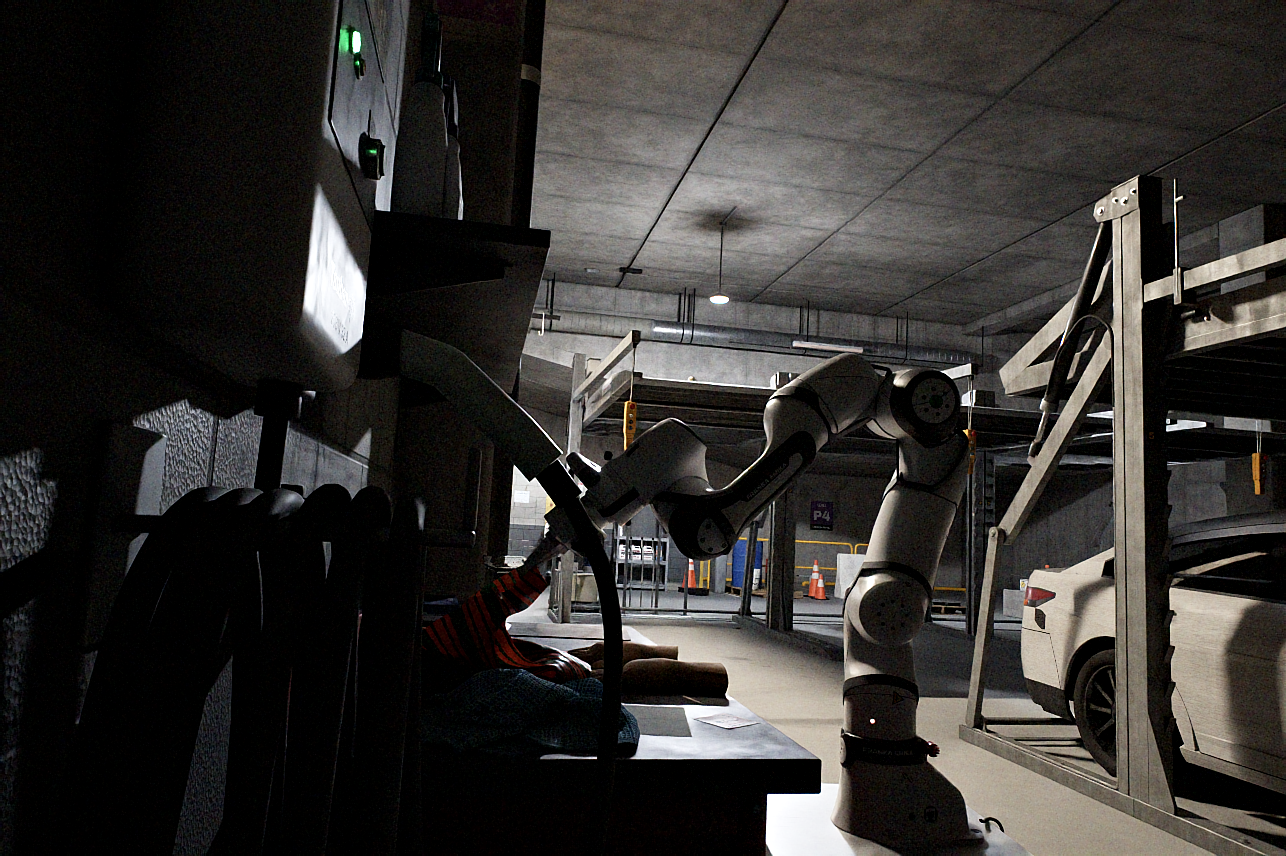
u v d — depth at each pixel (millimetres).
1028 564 18849
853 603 1258
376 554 541
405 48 1591
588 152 9299
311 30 457
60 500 409
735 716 1124
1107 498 16622
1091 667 4394
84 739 376
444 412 2144
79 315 414
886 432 1331
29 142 360
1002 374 4939
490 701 944
